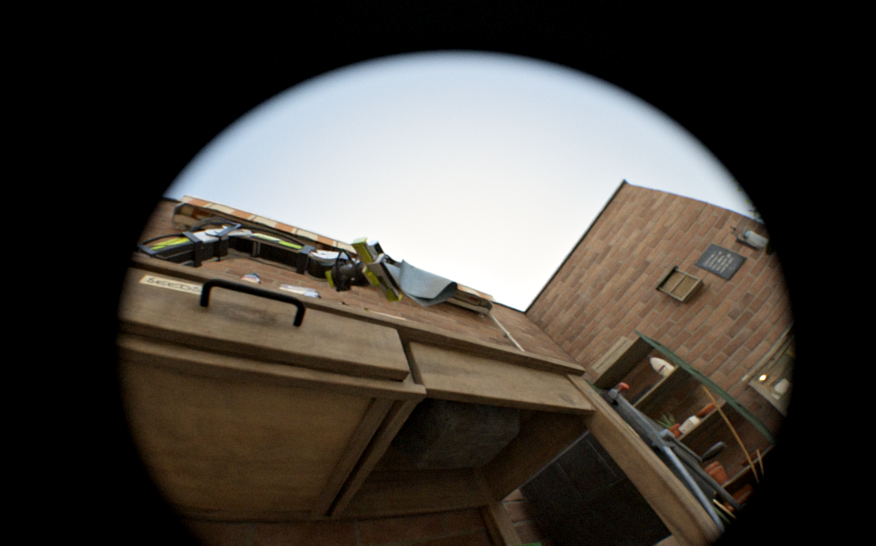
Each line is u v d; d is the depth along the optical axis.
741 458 1.431
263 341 0.288
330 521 0.606
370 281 0.655
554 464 0.821
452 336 0.505
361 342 0.371
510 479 0.767
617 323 2.358
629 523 0.660
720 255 1.766
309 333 0.337
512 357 0.584
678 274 1.942
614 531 0.679
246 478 0.418
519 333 2.542
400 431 0.607
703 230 1.893
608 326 2.420
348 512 0.592
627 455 0.512
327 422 0.386
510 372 0.551
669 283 1.991
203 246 0.551
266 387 0.318
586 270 2.743
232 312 0.301
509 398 0.463
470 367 0.493
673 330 1.970
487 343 0.553
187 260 0.525
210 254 0.582
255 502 0.472
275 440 0.380
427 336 0.483
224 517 0.465
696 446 1.673
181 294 0.283
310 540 0.549
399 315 1.721
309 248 0.679
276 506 0.499
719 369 1.669
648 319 2.143
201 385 0.289
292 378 0.295
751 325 1.552
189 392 0.289
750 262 1.596
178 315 0.256
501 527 0.723
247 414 0.335
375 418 0.387
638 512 0.645
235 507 0.467
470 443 0.574
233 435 0.351
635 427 0.870
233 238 0.662
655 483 0.457
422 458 0.565
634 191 2.449
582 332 2.625
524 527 0.823
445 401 0.537
